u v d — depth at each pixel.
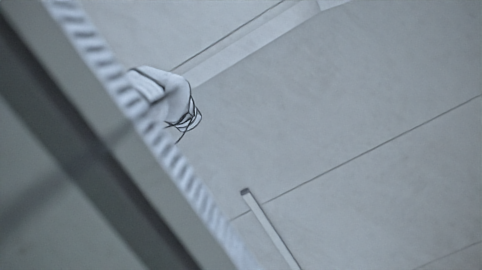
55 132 0.217
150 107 0.166
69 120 0.219
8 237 0.284
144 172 0.235
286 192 2.194
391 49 1.847
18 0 0.194
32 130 0.216
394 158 2.091
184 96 0.521
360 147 2.065
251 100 1.961
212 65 1.672
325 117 1.995
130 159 0.231
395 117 1.992
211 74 1.689
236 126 2.021
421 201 2.204
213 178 2.153
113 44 1.850
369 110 1.977
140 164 0.232
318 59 1.871
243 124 2.016
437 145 2.056
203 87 1.935
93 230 0.281
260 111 1.985
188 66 1.891
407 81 1.912
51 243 0.286
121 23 1.809
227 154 2.090
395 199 2.200
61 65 0.208
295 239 2.324
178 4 1.771
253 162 2.109
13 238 0.285
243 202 2.218
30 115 0.213
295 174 2.138
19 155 0.256
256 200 2.211
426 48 1.844
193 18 1.796
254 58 1.872
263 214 2.205
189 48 1.854
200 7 1.776
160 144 0.246
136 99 0.256
